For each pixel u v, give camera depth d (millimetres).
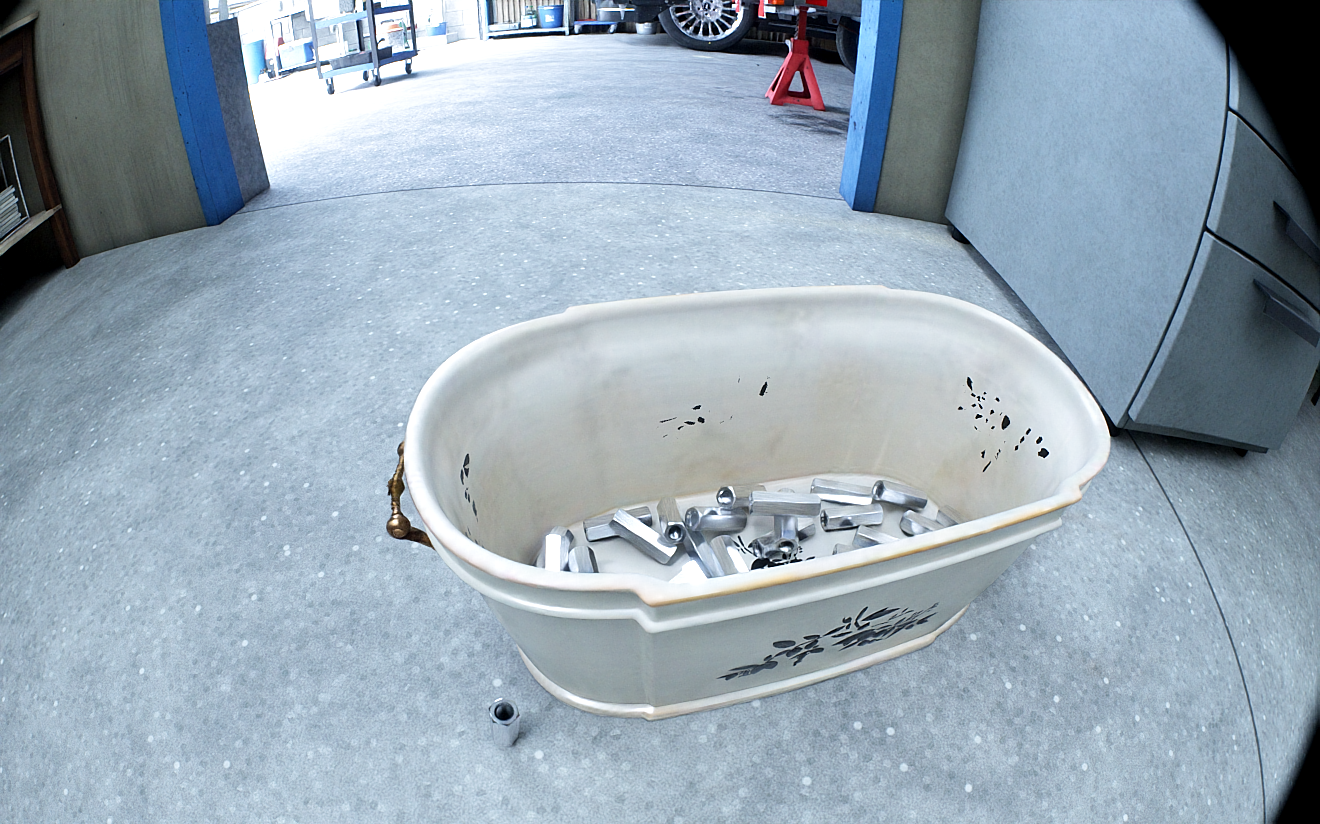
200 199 1075
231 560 450
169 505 496
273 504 497
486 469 368
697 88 2062
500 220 958
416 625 412
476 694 374
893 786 316
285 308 771
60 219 1044
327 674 380
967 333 395
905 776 320
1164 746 289
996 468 399
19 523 473
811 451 475
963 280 818
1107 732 312
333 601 425
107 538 463
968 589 309
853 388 443
